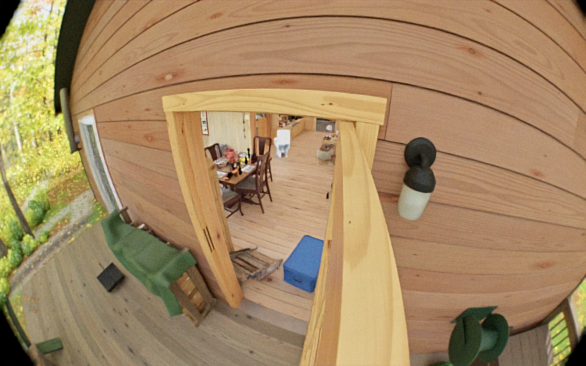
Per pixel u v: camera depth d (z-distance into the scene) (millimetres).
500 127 389
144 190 1327
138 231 1524
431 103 464
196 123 976
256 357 1244
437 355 1043
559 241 324
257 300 1846
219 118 5401
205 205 1155
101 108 1192
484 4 240
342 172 259
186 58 670
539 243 407
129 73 843
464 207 548
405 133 532
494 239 525
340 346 72
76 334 600
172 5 565
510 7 185
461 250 607
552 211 338
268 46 554
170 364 952
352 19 438
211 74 666
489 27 273
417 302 818
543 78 228
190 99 731
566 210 280
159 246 1423
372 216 173
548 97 238
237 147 5615
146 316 1338
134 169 1264
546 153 310
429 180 455
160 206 1303
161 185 1154
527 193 400
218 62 634
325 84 555
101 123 1299
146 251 1334
